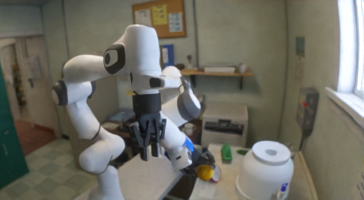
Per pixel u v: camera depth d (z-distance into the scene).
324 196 0.572
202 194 0.833
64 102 0.813
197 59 2.070
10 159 2.376
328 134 0.683
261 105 1.837
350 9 0.469
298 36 1.211
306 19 0.993
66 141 3.628
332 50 0.661
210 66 1.873
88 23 2.717
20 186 2.317
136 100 0.481
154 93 0.474
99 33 2.665
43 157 3.077
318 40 0.833
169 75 0.870
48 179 2.489
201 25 1.964
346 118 0.506
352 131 0.453
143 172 1.228
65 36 2.990
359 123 0.371
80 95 0.854
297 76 1.287
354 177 0.365
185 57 2.153
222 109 1.863
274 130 1.809
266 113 1.824
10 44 4.089
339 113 0.576
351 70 0.539
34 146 3.477
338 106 0.591
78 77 0.715
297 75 1.287
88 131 0.867
